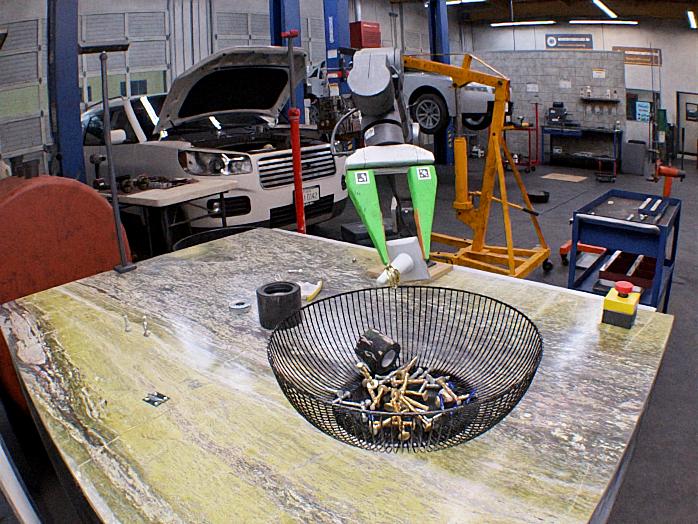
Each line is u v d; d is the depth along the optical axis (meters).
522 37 15.475
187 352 0.893
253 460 0.595
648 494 1.375
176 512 0.493
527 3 14.380
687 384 1.984
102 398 0.727
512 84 10.801
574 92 9.767
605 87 9.205
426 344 0.889
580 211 2.010
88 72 7.706
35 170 1.560
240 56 4.064
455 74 3.442
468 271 1.253
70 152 4.342
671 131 11.567
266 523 0.484
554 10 13.795
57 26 3.900
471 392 0.694
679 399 1.884
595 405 0.644
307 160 4.349
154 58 8.665
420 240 0.663
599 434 0.578
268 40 10.561
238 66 4.219
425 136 15.464
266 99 5.068
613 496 1.004
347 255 1.440
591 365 0.754
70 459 0.566
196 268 1.390
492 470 0.547
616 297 0.885
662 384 2.036
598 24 13.359
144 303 1.140
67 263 1.606
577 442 0.571
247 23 10.051
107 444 0.610
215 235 2.651
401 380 0.750
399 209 1.156
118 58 8.107
